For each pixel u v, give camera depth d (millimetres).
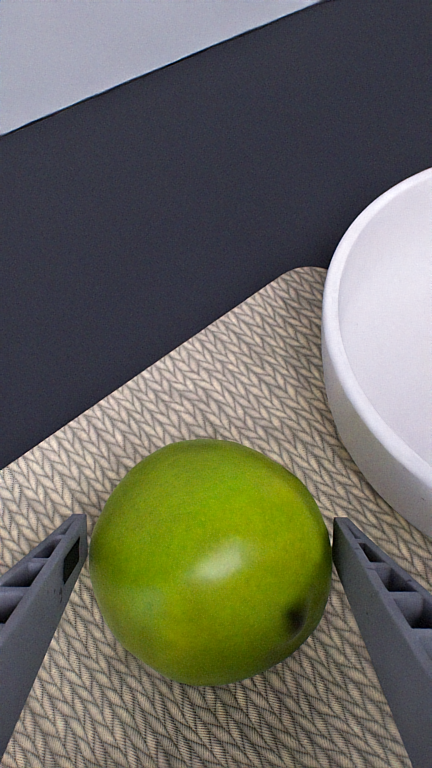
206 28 375
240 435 233
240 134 336
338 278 196
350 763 173
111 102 364
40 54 334
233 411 239
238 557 143
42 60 337
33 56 332
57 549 142
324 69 362
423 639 106
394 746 174
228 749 178
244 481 154
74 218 311
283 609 147
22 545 218
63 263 295
